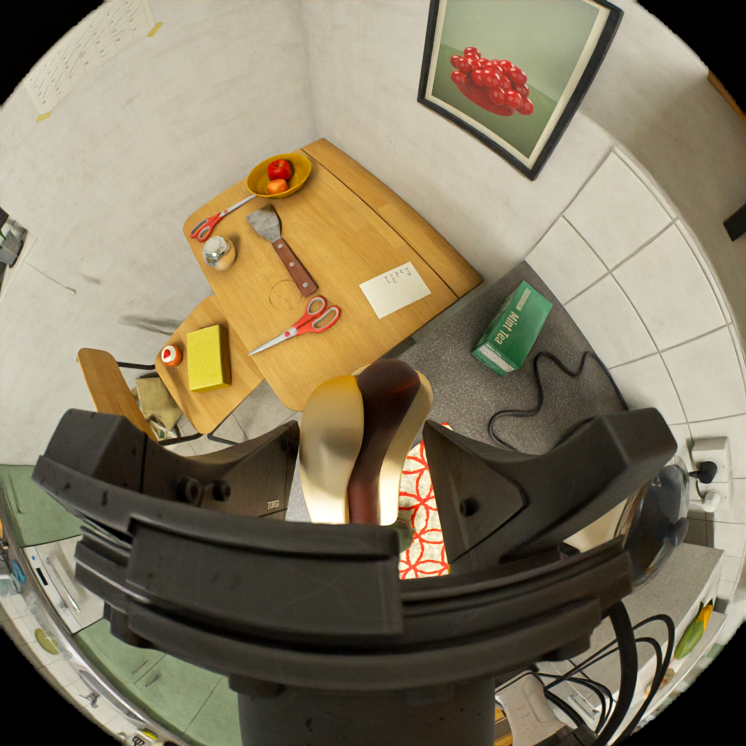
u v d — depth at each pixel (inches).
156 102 12.84
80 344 27.60
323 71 18.42
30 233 12.20
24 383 20.00
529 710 4.21
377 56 13.25
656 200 7.00
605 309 14.41
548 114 8.89
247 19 9.58
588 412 16.43
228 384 33.45
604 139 7.50
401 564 14.48
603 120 6.67
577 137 8.78
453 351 17.16
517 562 2.37
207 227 25.78
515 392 16.69
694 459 9.73
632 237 9.72
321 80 19.90
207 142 21.36
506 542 2.39
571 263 14.94
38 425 26.35
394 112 17.86
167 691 17.04
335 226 26.02
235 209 26.67
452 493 3.99
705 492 8.64
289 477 4.91
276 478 4.18
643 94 3.45
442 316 37.93
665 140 4.37
